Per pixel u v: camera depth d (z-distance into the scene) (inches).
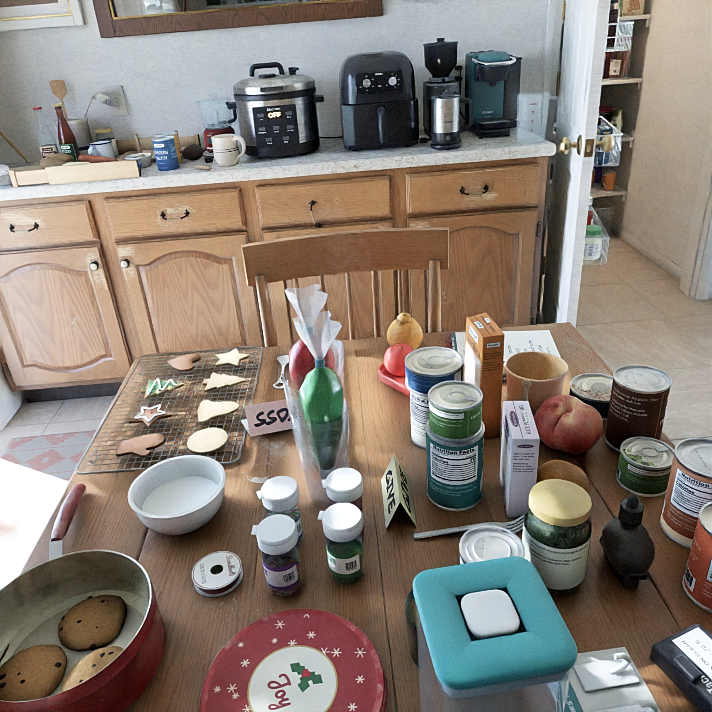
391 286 94.46
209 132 95.88
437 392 31.78
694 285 121.51
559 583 27.21
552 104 103.64
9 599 27.14
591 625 26.33
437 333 51.49
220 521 33.52
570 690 23.86
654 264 139.89
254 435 39.33
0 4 92.98
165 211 87.48
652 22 133.67
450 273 94.08
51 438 94.59
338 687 24.11
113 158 96.54
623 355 105.02
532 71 101.55
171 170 87.28
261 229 90.17
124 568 28.54
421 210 89.27
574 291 87.40
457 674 17.44
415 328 47.76
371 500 34.15
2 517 79.40
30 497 82.54
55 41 96.10
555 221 104.75
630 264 140.90
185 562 31.09
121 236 88.97
